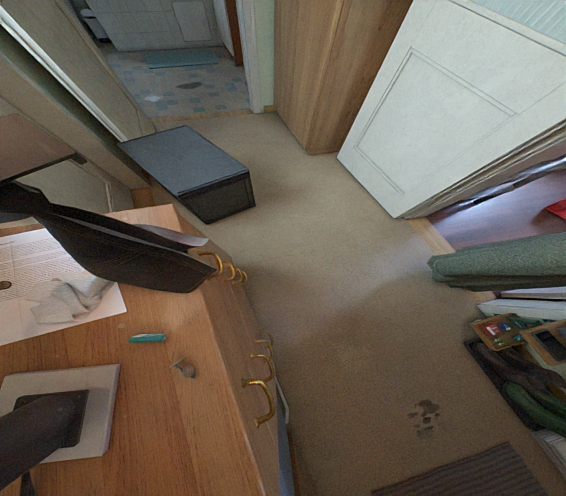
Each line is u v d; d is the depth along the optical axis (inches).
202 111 68.13
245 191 44.09
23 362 11.58
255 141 63.20
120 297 13.25
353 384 37.54
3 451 7.64
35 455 8.67
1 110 27.12
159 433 10.55
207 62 80.29
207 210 44.09
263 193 54.95
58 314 12.25
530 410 34.94
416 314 43.28
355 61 36.90
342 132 54.57
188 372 11.01
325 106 45.22
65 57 30.80
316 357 39.13
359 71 38.90
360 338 40.85
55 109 30.79
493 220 54.36
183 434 10.57
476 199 57.14
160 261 12.48
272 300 43.26
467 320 43.19
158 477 9.87
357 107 47.31
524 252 25.15
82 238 8.54
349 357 39.34
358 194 56.15
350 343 40.40
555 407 35.01
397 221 52.96
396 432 34.88
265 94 62.85
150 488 9.70
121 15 71.81
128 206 48.52
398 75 34.86
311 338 40.48
